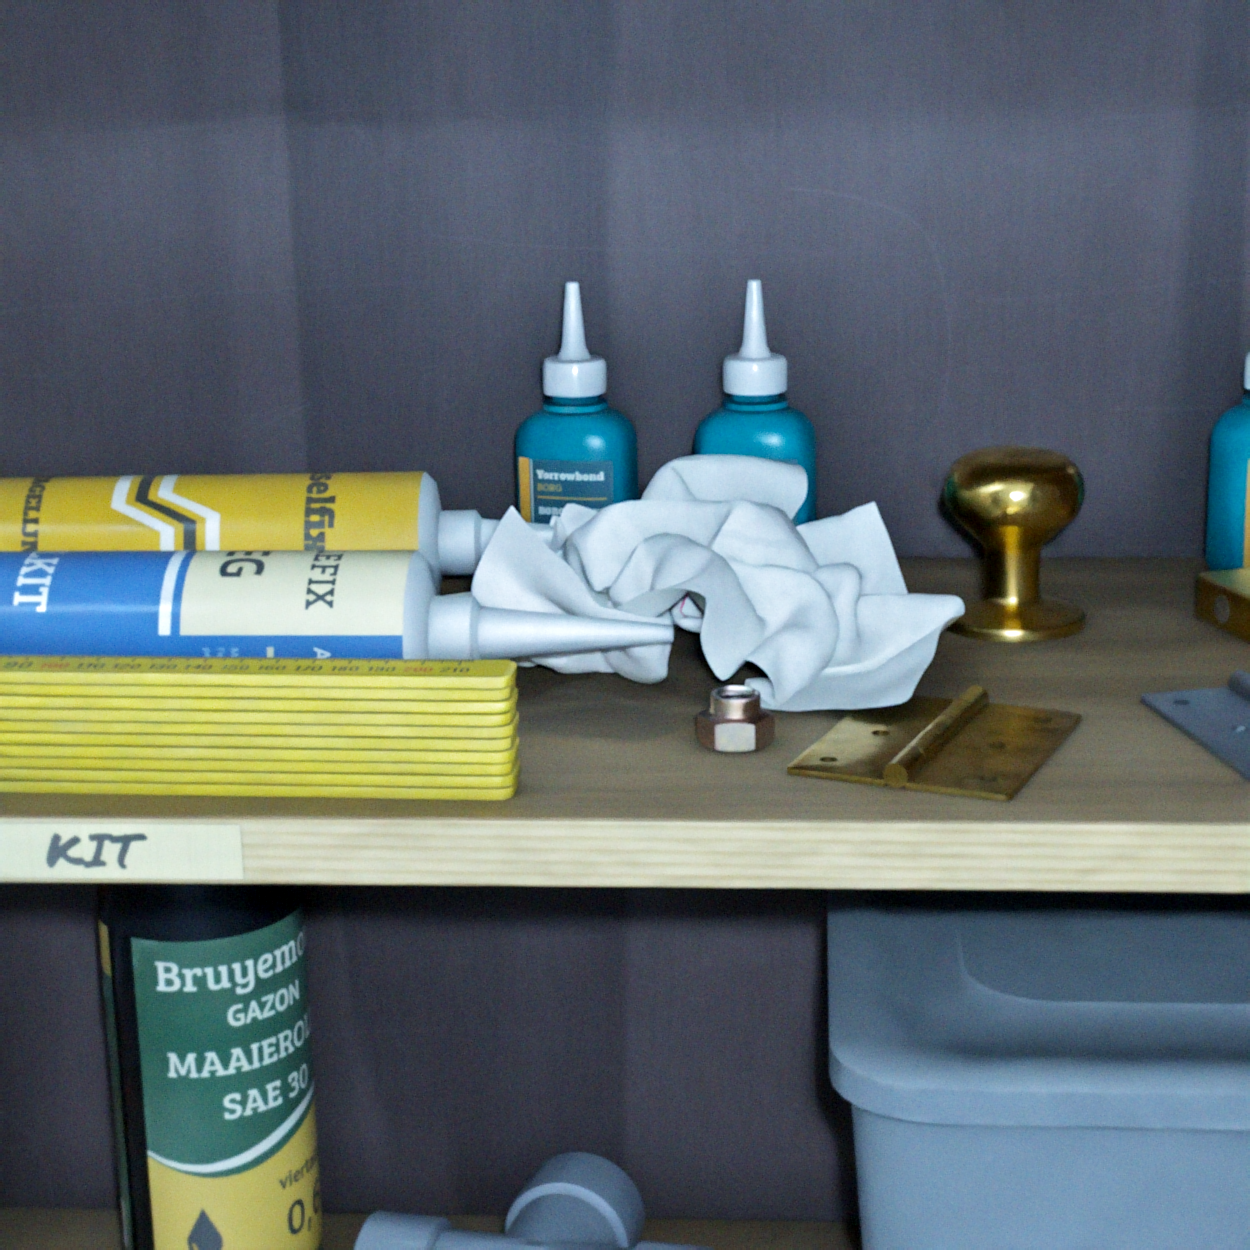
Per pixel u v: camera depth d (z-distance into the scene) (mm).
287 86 856
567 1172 900
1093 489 872
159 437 893
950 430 870
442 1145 961
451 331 874
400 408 883
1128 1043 685
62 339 886
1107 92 835
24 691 641
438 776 634
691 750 671
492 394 879
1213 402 860
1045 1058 672
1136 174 842
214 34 853
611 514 748
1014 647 764
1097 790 632
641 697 720
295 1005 872
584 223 861
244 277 875
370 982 945
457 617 695
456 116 854
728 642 703
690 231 858
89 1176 977
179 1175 865
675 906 927
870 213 852
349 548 793
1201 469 867
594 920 931
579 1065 947
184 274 876
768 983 932
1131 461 868
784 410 837
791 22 837
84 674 637
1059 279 853
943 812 618
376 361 879
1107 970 732
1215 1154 665
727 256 860
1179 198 843
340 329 877
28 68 861
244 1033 855
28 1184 980
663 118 849
